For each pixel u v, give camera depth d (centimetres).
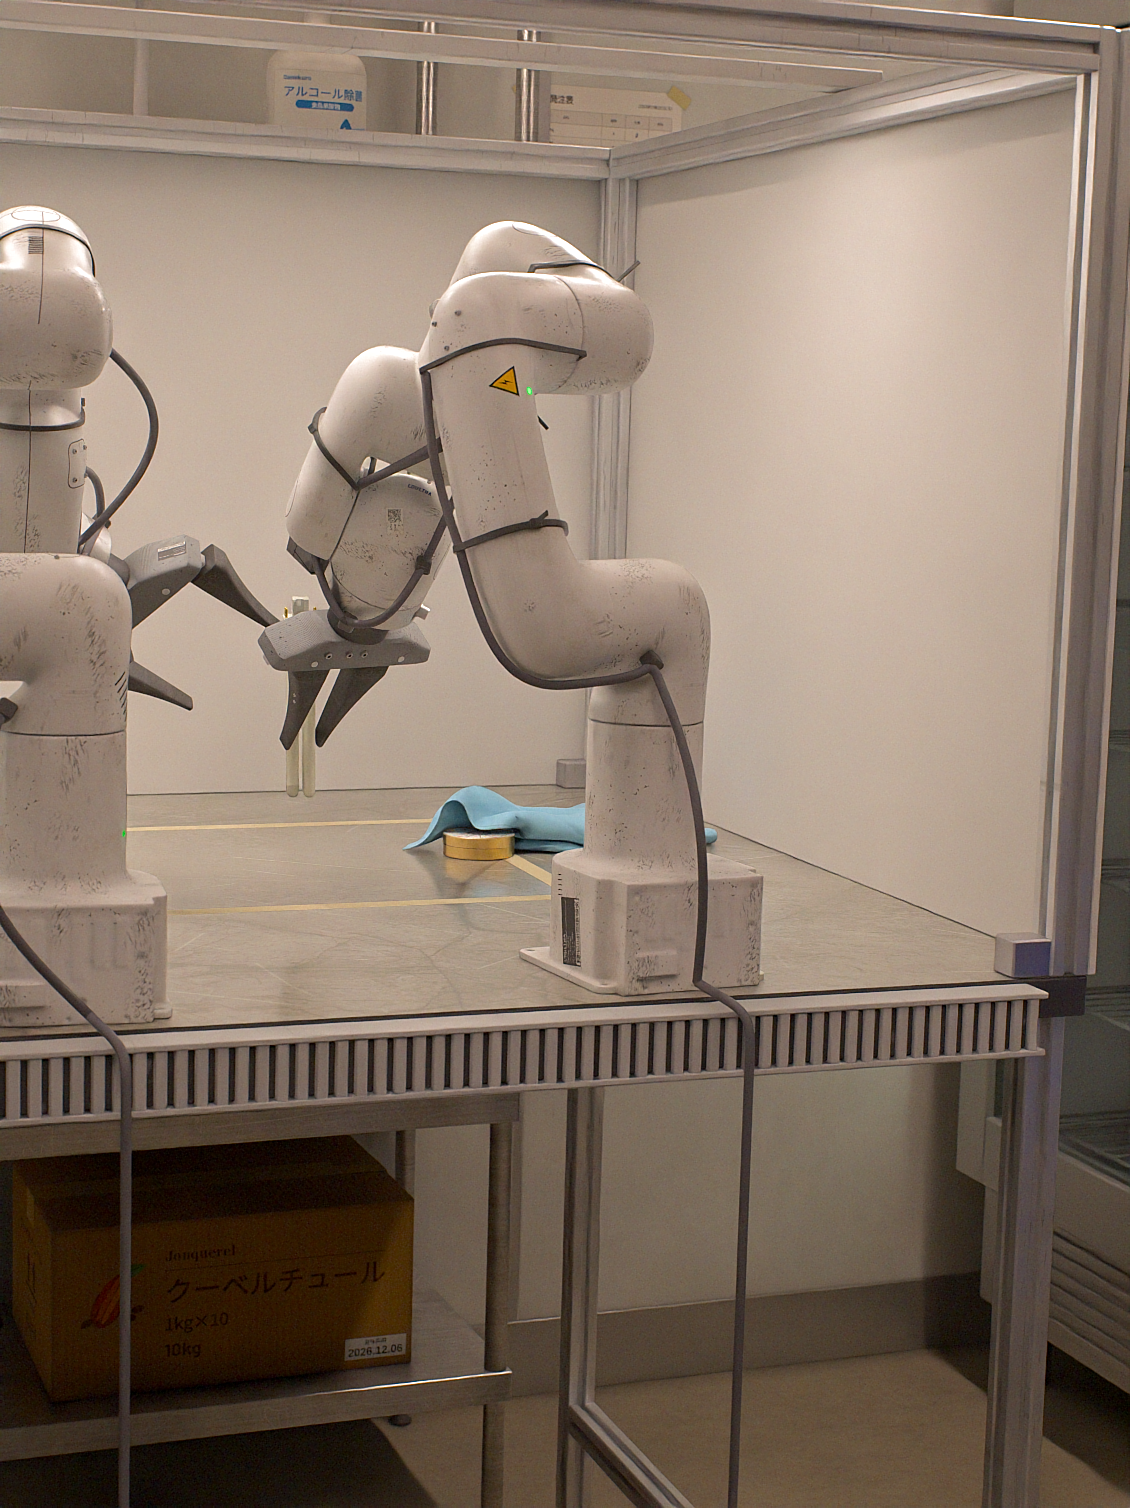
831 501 214.6
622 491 258.0
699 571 241.4
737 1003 164.1
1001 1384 183.3
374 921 189.5
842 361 212.1
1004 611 187.8
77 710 156.4
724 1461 307.9
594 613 163.7
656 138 241.6
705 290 238.8
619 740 170.6
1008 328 186.5
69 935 154.3
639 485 255.4
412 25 298.5
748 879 170.2
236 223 243.9
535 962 175.9
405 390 181.3
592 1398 269.2
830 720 215.5
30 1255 280.1
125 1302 150.2
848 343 211.0
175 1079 152.9
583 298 170.0
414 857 217.4
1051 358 181.0
